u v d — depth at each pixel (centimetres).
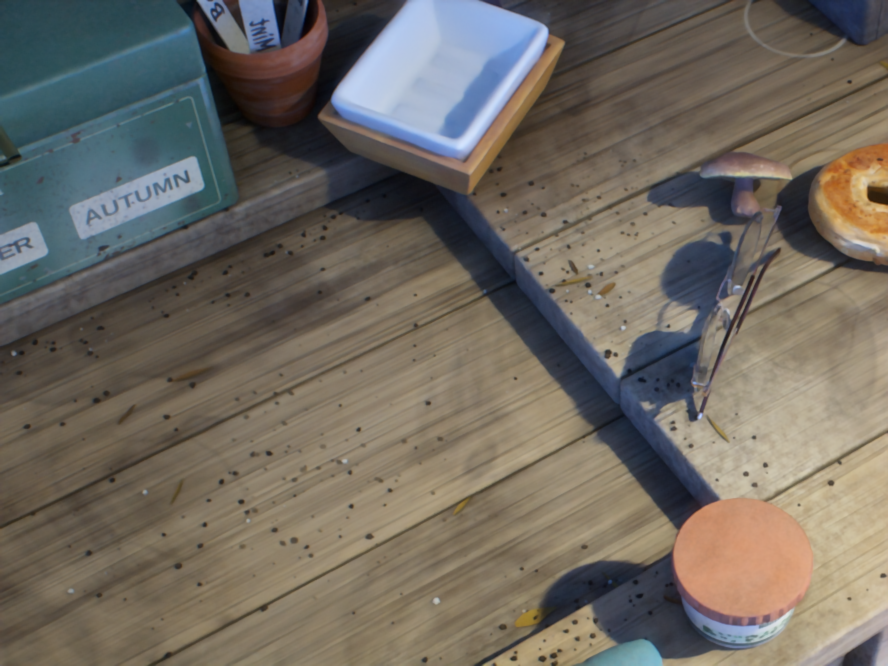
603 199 103.1
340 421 96.2
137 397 95.8
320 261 102.2
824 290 100.9
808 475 94.1
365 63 100.5
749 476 93.3
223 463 94.0
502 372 99.2
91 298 97.8
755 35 112.0
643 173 104.5
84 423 94.5
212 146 95.6
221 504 92.6
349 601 90.2
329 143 103.3
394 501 93.8
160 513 91.9
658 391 95.8
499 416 97.5
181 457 93.9
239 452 94.5
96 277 96.9
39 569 89.4
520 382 98.9
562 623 87.4
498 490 94.8
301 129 103.7
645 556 93.5
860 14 110.3
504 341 100.4
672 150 105.8
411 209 105.1
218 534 91.6
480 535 93.2
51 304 96.3
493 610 90.8
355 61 107.2
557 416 97.9
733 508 86.8
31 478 92.3
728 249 101.9
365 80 100.5
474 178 100.3
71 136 89.3
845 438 95.3
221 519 92.1
